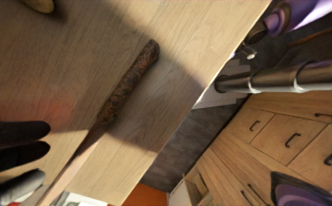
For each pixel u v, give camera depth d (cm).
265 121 85.2
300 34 112.1
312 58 85.0
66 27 13.9
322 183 48.1
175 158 133.3
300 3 32.3
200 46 16.8
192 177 131.6
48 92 15.7
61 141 17.9
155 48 12.3
